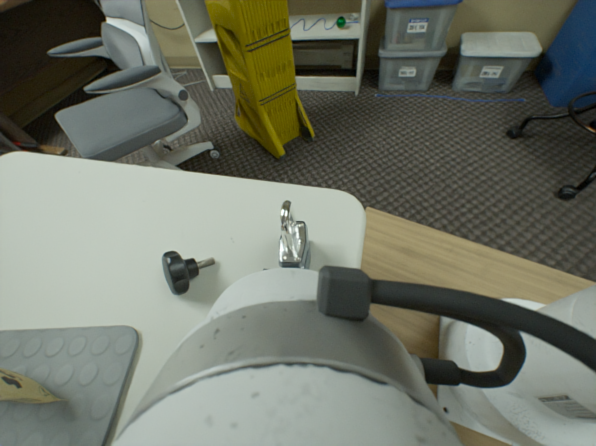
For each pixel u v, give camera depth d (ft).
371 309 1.120
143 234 0.918
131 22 3.276
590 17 4.192
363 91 5.852
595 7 4.121
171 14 6.637
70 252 0.907
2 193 1.152
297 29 5.388
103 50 3.687
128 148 3.184
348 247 0.795
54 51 3.371
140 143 3.250
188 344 0.187
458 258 1.214
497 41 4.864
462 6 5.083
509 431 0.718
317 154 4.734
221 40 3.922
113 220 0.976
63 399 0.619
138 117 3.338
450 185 3.957
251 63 3.615
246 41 3.392
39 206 1.072
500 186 3.840
